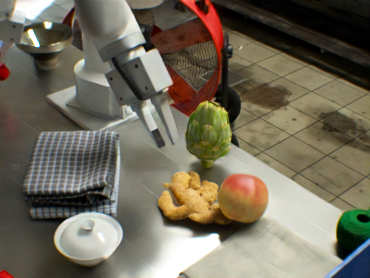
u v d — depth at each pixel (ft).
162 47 7.785
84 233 2.815
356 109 9.509
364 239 2.919
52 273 2.853
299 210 3.297
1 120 3.967
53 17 12.220
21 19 3.865
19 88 4.333
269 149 8.493
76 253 2.757
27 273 2.848
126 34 3.023
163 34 7.585
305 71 10.560
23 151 3.680
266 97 9.737
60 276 2.839
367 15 11.655
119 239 2.851
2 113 4.040
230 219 3.151
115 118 3.924
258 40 11.598
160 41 7.474
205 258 2.895
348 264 2.379
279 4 11.719
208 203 3.232
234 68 10.569
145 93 3.063
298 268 2.913
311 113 9.361
